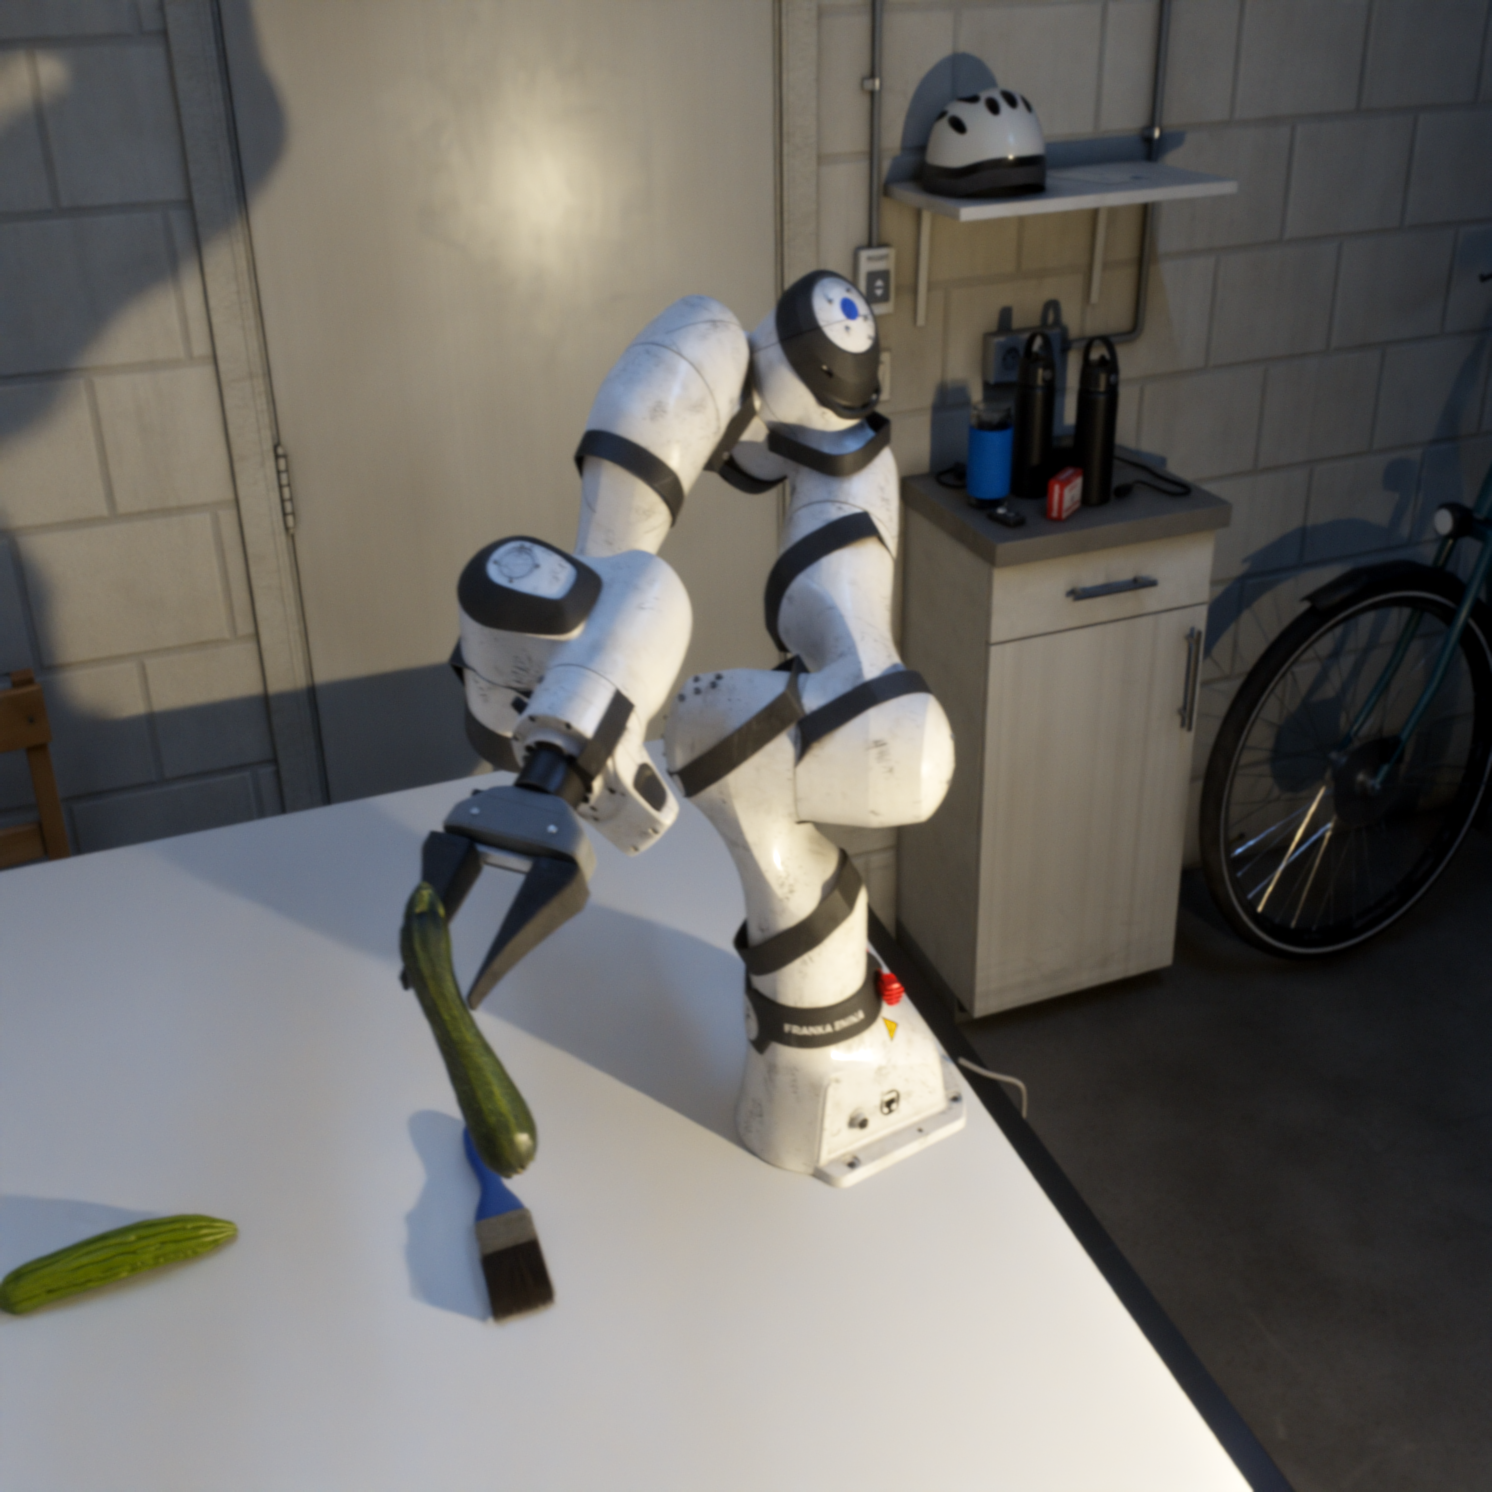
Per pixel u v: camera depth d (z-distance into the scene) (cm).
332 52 223.1
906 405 276.3
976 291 273.5
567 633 109.6
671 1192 132.2
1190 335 293.1
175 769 251.1
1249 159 284.5
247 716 252.3
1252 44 276.5
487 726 117.7
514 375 248.6
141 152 218.7
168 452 233.8
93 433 229.2
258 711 252.7
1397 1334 228.8
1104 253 280.3
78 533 233.3
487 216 238.6
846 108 253.4
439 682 262.2
